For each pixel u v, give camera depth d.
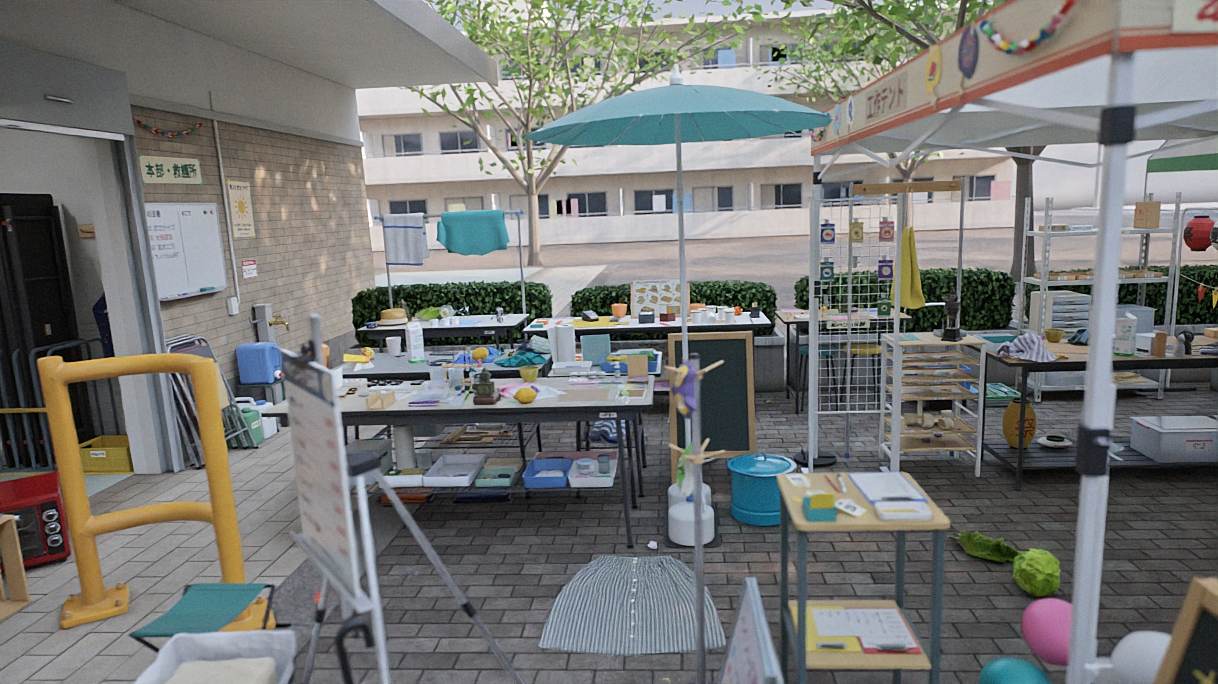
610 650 2.741
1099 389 1.502
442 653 2.781
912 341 4.241
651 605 3.034
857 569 3.271
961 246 4.399
